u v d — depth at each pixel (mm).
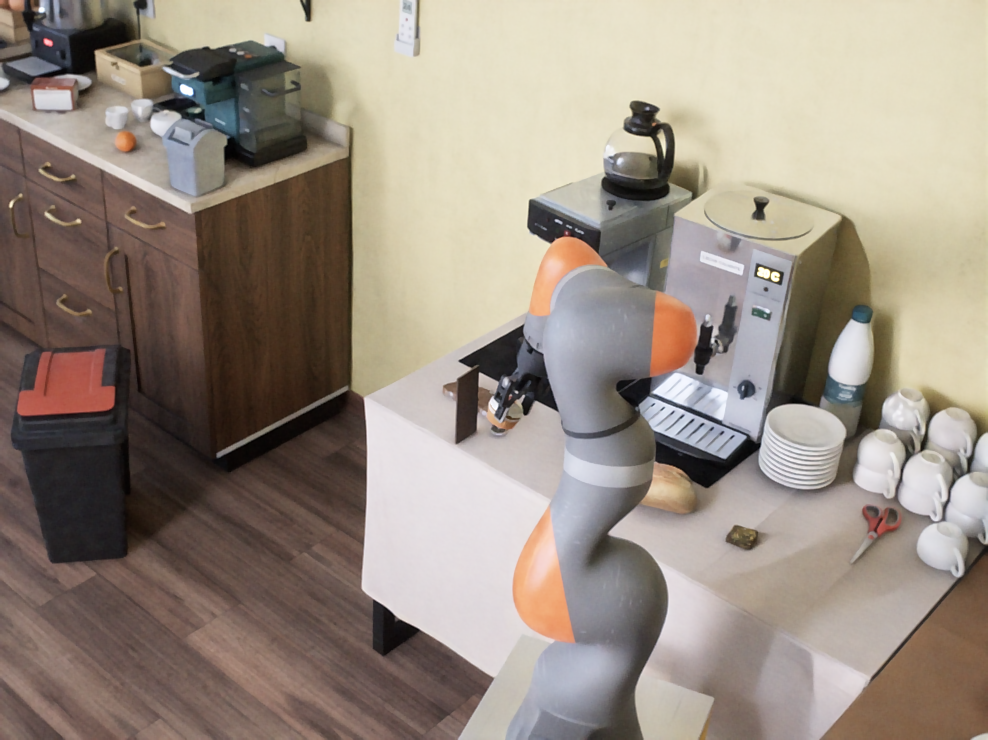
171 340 3643
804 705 2308
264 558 3516
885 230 2662
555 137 3161
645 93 2935
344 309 3910
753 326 2629
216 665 3170
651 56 2887
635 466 1918
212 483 3784
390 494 2923
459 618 2921
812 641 2263
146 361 3783
